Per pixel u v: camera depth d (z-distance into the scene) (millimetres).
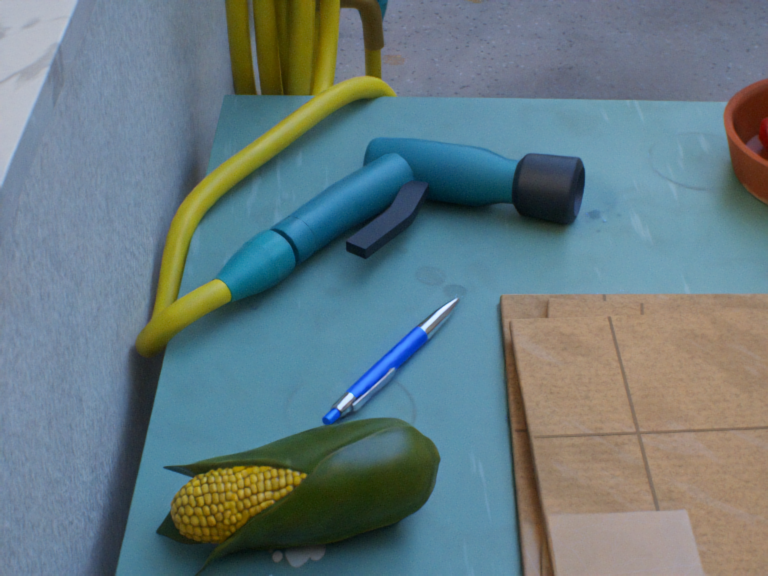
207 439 934
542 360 953
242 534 830
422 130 1198
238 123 1208
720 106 1223
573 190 1073
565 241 1086
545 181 1076
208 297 995
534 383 936
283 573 851
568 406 920
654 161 1163
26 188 755
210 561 833
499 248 1080
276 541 845
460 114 1216
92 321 906
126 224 999
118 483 987
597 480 873
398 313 1026
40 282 785
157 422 946
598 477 875
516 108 1222
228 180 1116
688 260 1068
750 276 1054
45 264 795
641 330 974
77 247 865
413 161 1101
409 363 987
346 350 997
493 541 869
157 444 931
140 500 895
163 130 1123
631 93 2650
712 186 1137
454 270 1061
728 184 1139
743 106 1158
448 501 893
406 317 1022
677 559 826
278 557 859
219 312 1028
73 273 856
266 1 1208
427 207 1119
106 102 931
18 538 750
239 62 1248
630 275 1055
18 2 717
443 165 1096
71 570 862
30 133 642
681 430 903
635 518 849
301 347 999
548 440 898
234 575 850
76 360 867
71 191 848
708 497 862
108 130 938
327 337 1007
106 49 927
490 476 908
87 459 898
